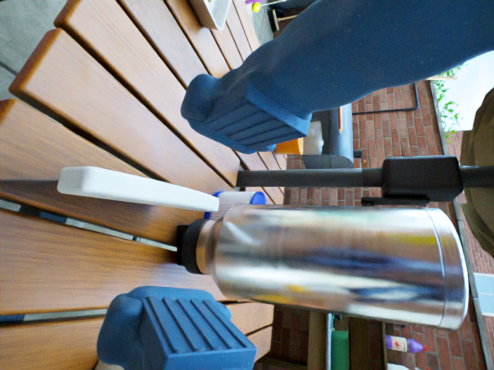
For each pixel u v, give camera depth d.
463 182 0.424
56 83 0.196
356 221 0.241
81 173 0.133
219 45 0.464
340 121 1.801
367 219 0.241
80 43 0.222
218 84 0.086
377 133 2.554
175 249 1.460
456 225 2.027
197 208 0.223
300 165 2.651
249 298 0.266
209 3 0.422
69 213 0.205
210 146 0.426
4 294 0.164
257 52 0.072
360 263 0.219
